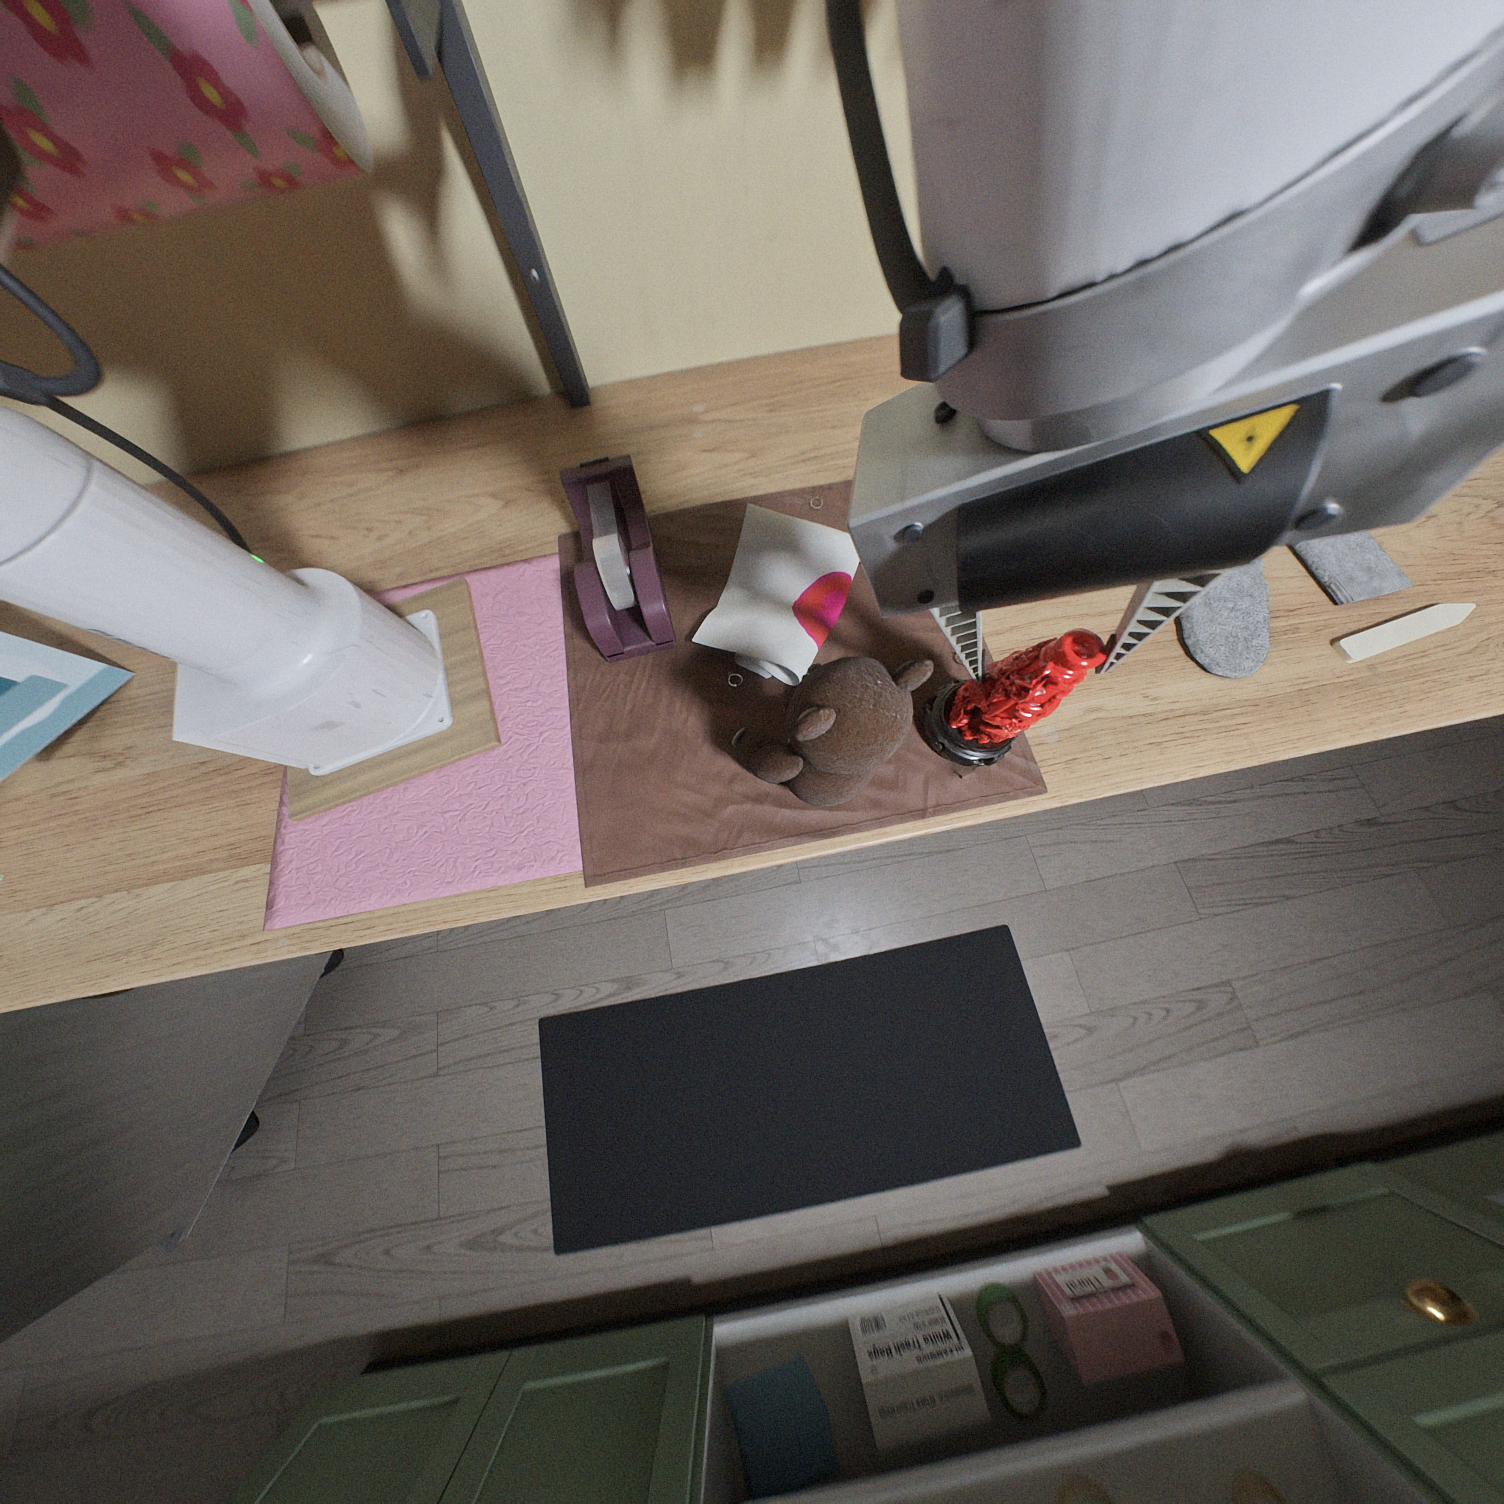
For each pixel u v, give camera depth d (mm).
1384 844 1095
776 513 302
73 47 146
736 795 286
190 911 282
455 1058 1060
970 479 97
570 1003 1086
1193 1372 738
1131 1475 541
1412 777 1143
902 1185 937
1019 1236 900
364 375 374
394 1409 742
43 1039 585
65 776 318
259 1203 985
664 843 279
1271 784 1157
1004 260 58
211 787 309
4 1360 914
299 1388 880
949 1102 974
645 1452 627
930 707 286
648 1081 1017
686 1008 1061
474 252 315
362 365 367
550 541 360
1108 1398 743
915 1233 913
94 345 317
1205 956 1042
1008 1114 960
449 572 356
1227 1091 957
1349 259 50
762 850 275
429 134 260
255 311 320
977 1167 938
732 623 307
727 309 381
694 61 253
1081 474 87
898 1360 708
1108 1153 936
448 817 292
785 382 405
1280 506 73
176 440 389
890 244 68
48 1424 878
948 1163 939
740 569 317
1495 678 285
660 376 417
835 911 1121
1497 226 54
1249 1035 987
